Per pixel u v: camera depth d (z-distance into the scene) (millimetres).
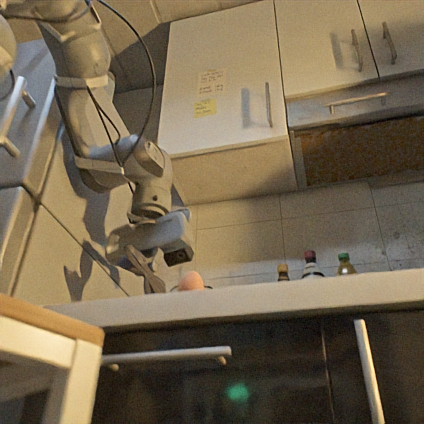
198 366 646
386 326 613
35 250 866
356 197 1532
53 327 389
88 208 1091
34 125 952
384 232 1434
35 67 1080
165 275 1553
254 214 1597
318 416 572
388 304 615
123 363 636
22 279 817
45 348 378
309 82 1447
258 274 1460
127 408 638
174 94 1585
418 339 594
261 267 1471
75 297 981
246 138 1378
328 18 1605
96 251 1101
